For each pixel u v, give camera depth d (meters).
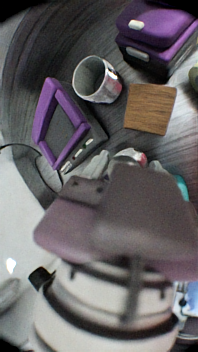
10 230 0.333
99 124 0.149
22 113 0.194
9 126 0.205
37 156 0.363
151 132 0.085
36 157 0.374
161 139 0.120
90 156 0.210
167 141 0.117
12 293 0.184
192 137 0.095
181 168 0.122
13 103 0.145
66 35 0.061
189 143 0.101
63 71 0.130
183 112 0.087
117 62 0.088
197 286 0.590
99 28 0.055
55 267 0.389
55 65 0.118
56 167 0.215
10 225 0.340
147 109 0.075
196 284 0.626
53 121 0.164
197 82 0.052
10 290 0.184
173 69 0.056
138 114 0.082
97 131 0.136
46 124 0.167
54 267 0.390
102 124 0.156
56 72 0.136
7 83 0.098
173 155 0.121
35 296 0.231
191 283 0.707
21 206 0.403
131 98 0.077
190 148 0.103
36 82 0.134
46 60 0.097
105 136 0.150
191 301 0.522
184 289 0.983
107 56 0.087
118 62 0.088
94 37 0.070
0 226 0.303
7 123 0.198
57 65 0.120
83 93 0.110
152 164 0.116
